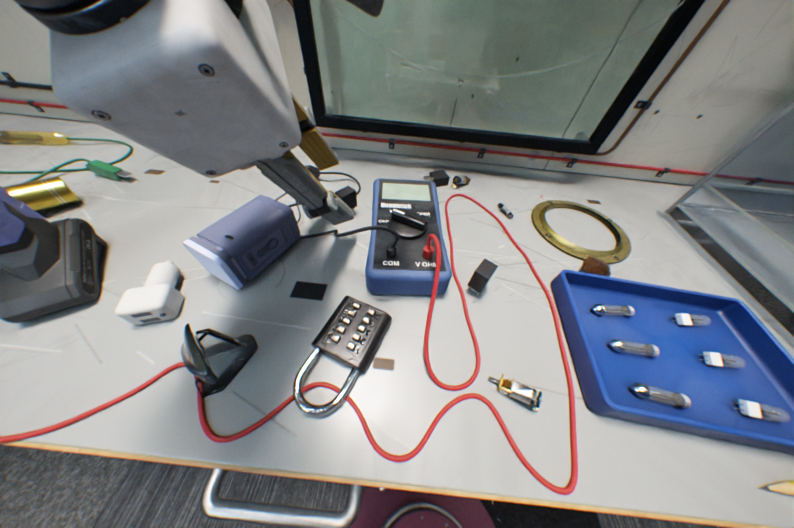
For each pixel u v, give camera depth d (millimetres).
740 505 158
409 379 195
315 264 265
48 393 173
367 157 427
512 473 161
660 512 154
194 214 304
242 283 230
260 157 124
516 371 205
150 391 178
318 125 365
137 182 338
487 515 712
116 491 726
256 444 162
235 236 216
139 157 379
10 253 193
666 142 386
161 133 96
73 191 317
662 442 178
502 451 169
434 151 429
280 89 115
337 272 260
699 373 210
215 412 172
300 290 242
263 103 98
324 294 241
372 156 430
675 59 311
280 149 123
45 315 209
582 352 202
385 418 177
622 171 427
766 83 321
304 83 367
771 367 213
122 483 738
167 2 73
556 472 163
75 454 773
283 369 194
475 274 228
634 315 244
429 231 260
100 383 179
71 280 205
